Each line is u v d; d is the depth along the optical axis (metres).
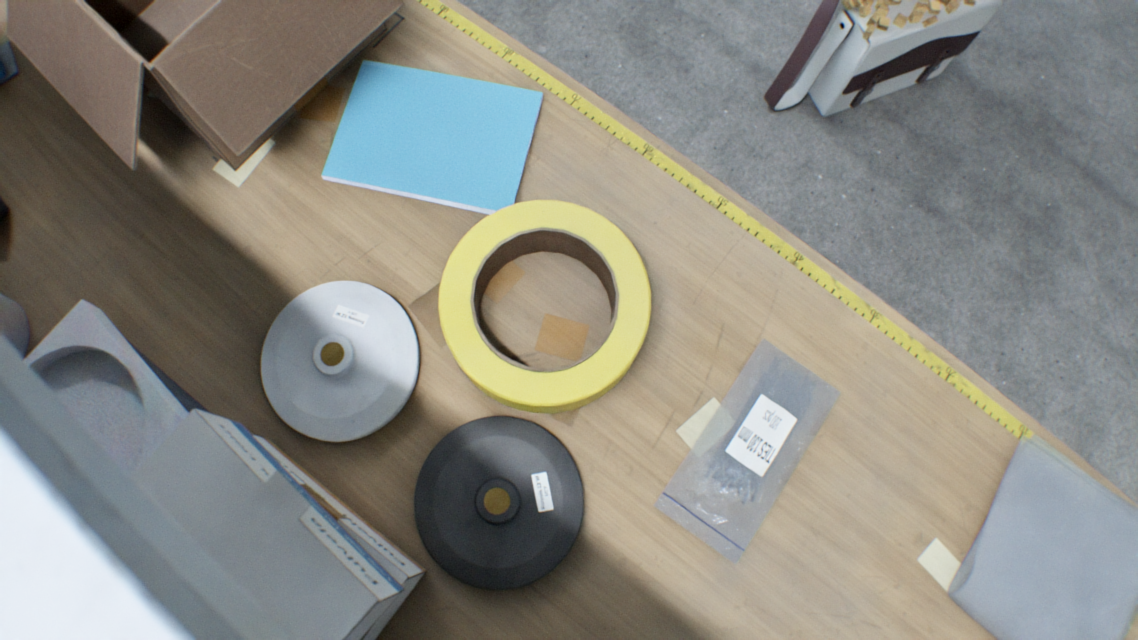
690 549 0.686
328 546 0.513
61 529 0.207
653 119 1.695
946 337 1.566
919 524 0.692
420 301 0.746
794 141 1.684
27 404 0.253
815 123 1.697
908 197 1.651
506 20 1.764
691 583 0.678
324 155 0.788
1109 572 0.677
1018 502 0.696
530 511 0.668
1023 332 1.570
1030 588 0.675
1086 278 1.605
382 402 0.698
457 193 0.765
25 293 0.747
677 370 0.730
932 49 1.540
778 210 1.639
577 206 0.711
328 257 0.758
